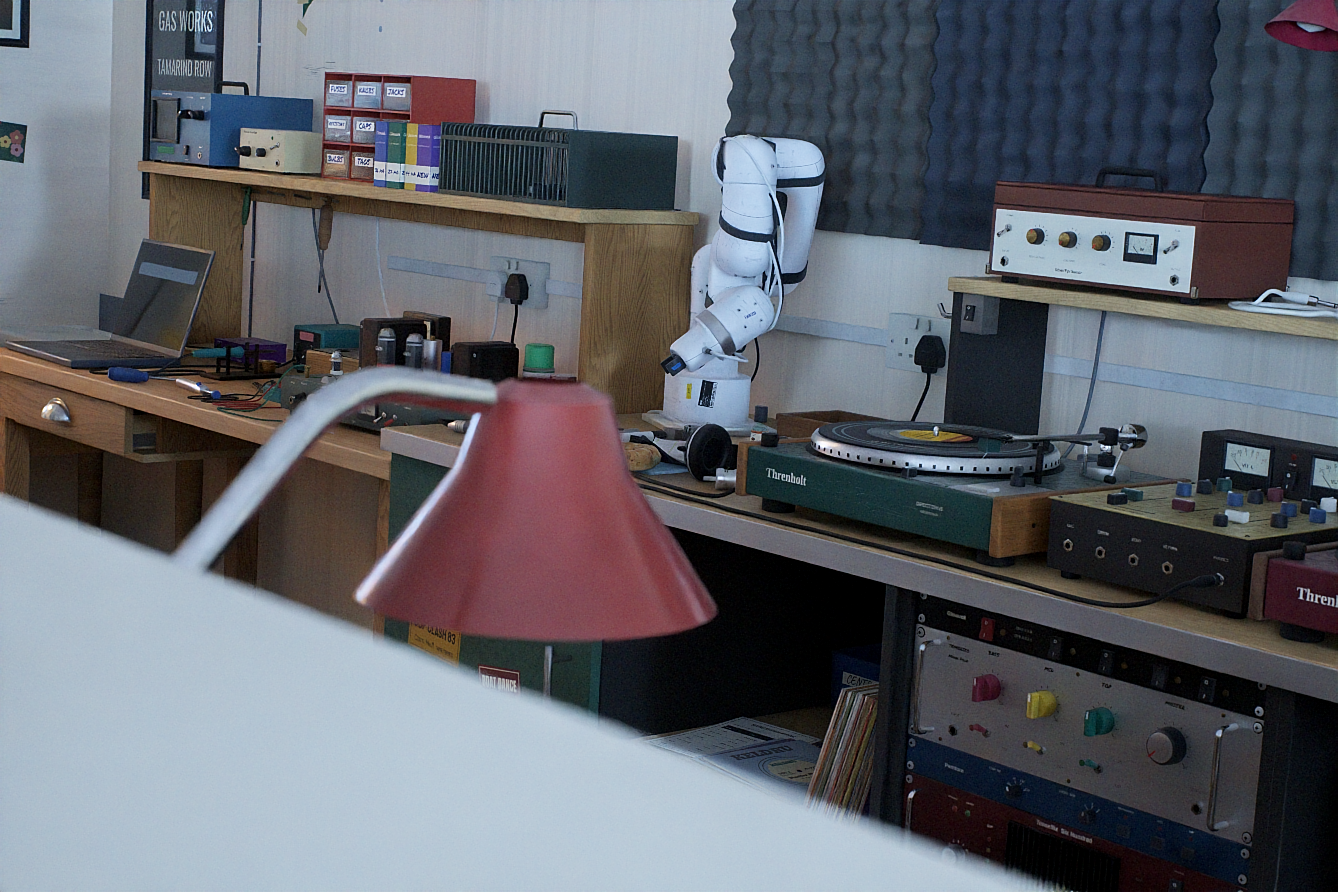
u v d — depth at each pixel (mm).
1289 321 2703
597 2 4066
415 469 3339
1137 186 3152
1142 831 2400
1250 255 2874
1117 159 3174
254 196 4845
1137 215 2869
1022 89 3309
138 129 5390
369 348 3888
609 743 268
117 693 278
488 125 3845
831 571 3326
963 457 2678
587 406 741
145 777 244
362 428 3762
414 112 4142
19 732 258
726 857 229
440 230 4472
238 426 3797
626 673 3088
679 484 3006
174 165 4622
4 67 5300
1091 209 2922
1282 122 2971
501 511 728
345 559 4799
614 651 3067
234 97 4550
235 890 211
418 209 4384
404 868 220
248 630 314
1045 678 2490
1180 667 2351
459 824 235
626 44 4011
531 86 4226
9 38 5287
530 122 4234
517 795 246
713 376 3515
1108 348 3239
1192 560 2375
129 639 305
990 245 3055
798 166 3382
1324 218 2943
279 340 4955
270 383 4277
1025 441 2626
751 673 3248
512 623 709
